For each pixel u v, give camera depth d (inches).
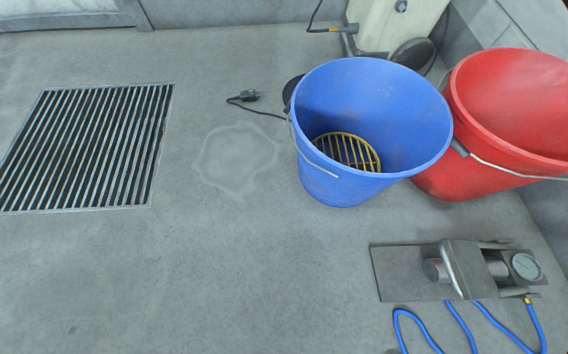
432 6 24.45
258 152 26.49
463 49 28.99
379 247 21.06
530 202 22.36
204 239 22.22
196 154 26.61
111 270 21.18
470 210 22.77
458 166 18.08
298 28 36.89
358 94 21.06
